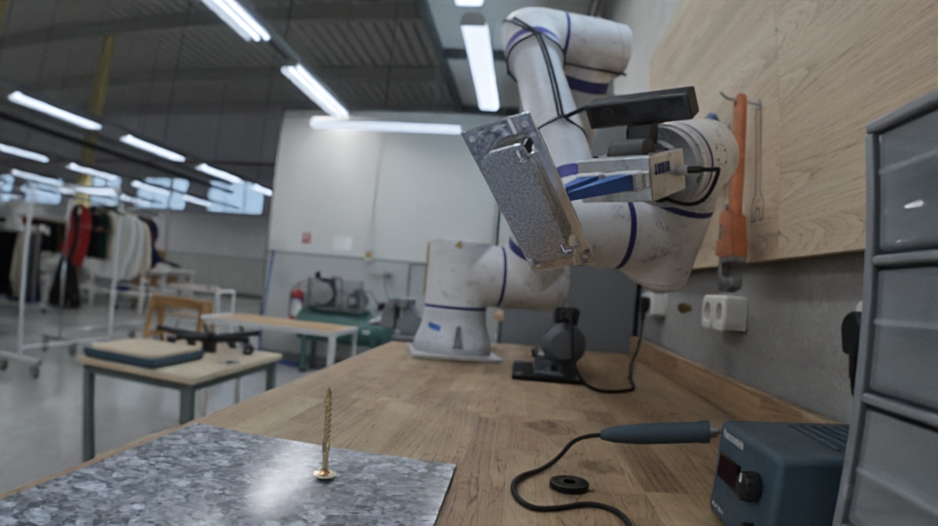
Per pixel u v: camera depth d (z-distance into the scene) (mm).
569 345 1133
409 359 1264
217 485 412
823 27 625
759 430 401
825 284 671
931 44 412
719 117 1055
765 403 725
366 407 760
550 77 858
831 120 614
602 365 1421
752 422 429
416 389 923
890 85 485
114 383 4037
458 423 719
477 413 785
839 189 594
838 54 591
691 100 530
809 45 667
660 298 1512
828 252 615
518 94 6334
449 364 1241
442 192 6155
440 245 1357
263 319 3438
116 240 4943
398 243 6180
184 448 485
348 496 429
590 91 1121
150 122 18147
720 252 859
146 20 11146
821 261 686
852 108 563
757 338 881
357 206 6248
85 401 2091
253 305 14127
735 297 943
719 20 1052
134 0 10349
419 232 6161
